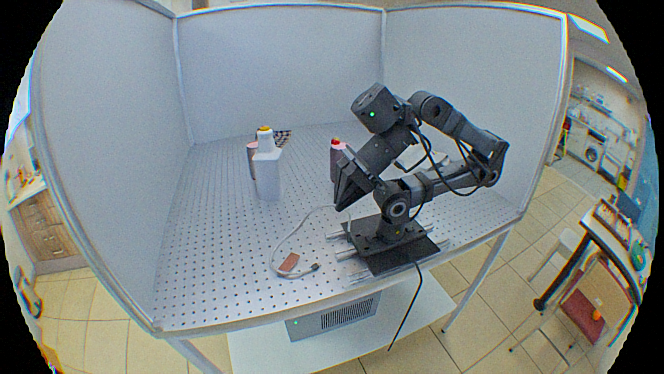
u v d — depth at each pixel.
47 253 1.139
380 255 0.553
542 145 0.597
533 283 1.388
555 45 0.424
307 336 0.999
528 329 1.091
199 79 1.054
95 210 0.300
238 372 0.836
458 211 0.732
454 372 0.982
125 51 0.410
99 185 0.323
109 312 1.132
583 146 3.363
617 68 1.153
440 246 0.580
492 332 1.142
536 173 0.629
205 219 0.693
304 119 1.387
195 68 1.015
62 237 1.180
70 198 0.227
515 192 0.741
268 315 0.455
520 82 0.611
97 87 0.305
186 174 0.934
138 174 0.515
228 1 0.968
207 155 1.088
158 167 0.675
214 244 0.608
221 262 0.558
